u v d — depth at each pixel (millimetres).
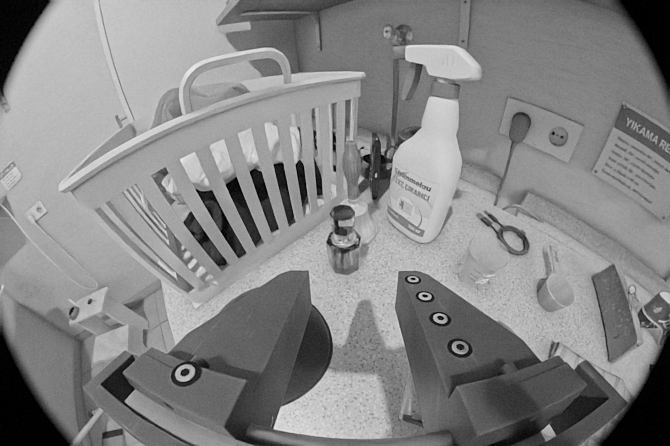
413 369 61
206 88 303
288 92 196
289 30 573
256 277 286
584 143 200
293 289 87
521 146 309
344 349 204
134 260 986
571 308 173
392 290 258
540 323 177
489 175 386
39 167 372
